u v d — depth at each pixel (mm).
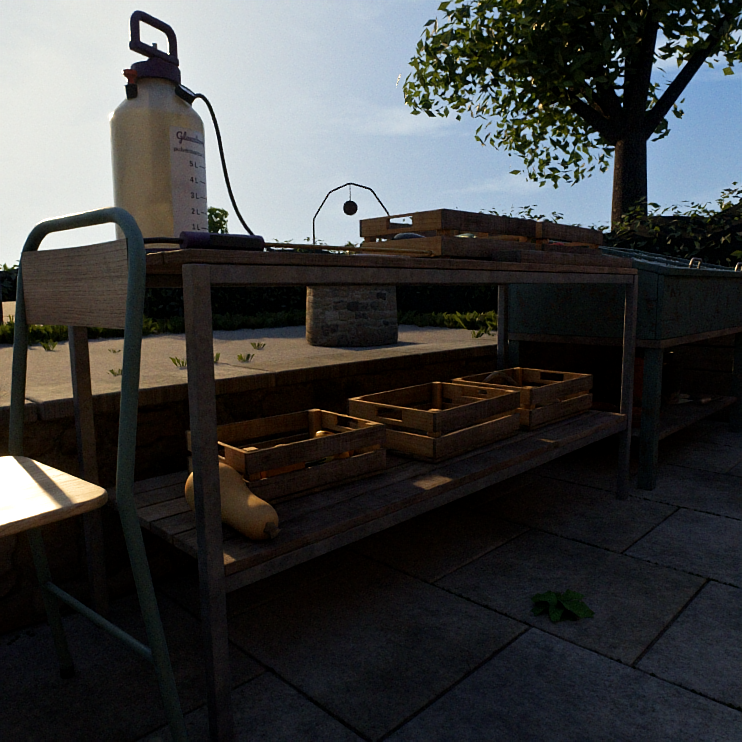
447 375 2303
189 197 1131
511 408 1701
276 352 7278
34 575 1312
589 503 2037
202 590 932
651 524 1844
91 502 780
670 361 2854
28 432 1288
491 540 1750
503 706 1045
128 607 1392
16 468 922
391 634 1276
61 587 1352
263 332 10837
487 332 9403
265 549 994
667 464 2466
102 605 1301
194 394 884
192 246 900
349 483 1331
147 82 1117
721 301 2527
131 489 796
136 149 1087
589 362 3153
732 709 1016
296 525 1095
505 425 1685
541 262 1538
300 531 1068
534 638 1250
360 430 1325
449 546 1713
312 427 1532
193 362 876
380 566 1594
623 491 2051
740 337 2922
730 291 2612
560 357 2924
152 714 1031
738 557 1602
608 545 1700
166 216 1109
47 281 965
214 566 921
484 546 1709
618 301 2147
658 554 1635
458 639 1253
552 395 1852
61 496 793
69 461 1354
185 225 1130
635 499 2067
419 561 1620
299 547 1043
